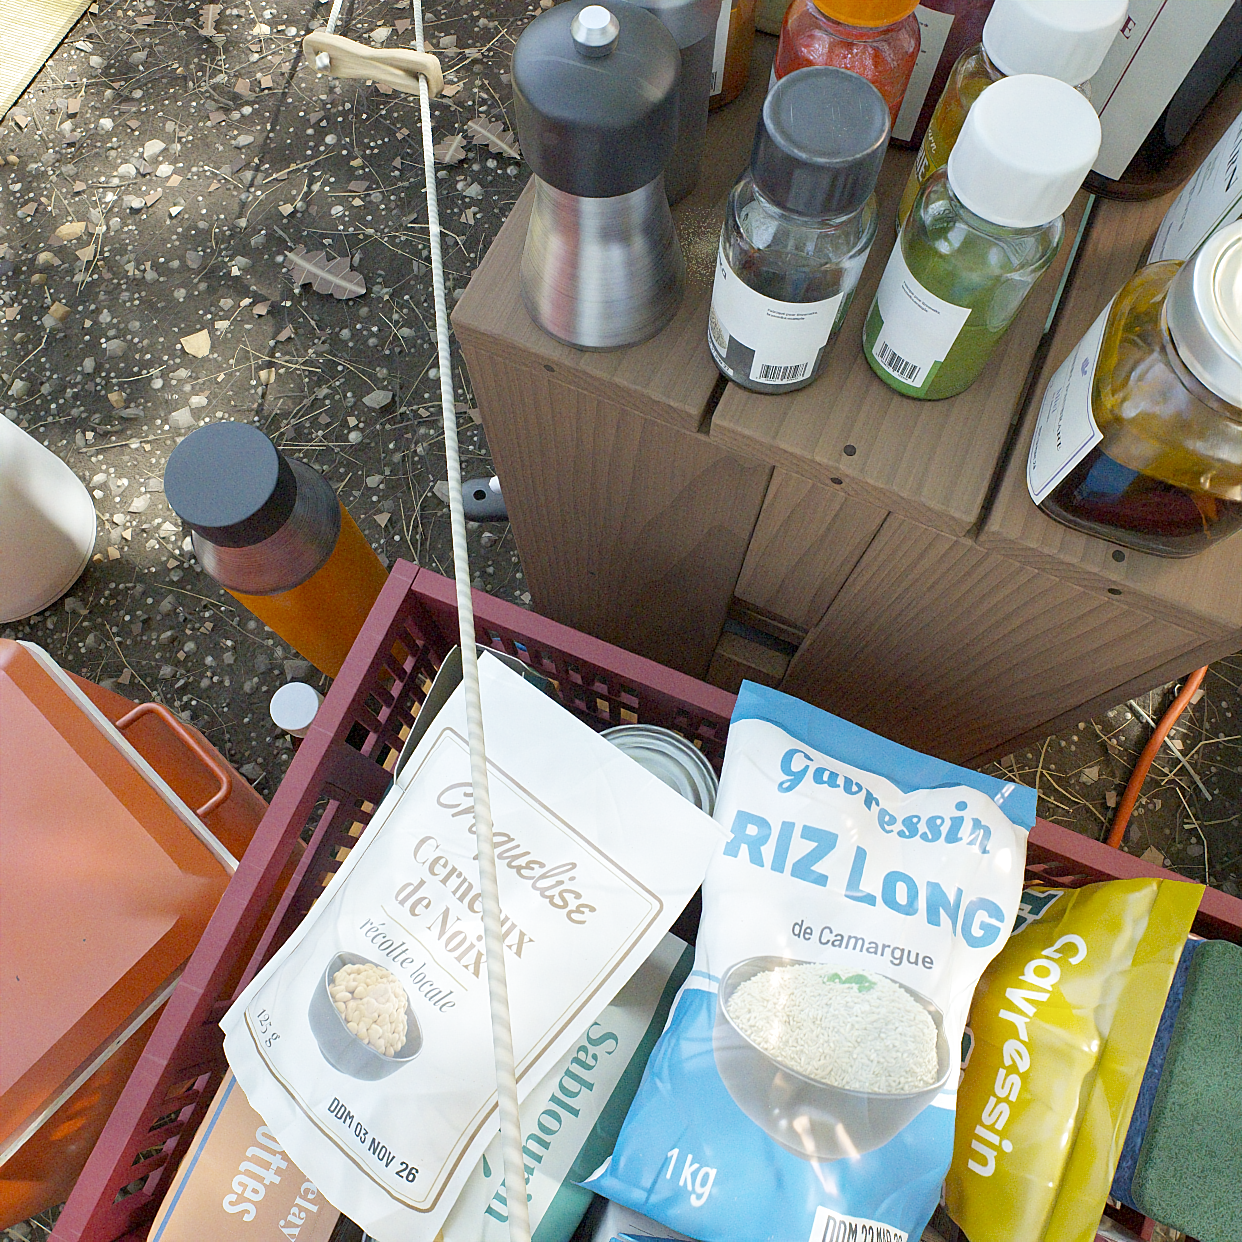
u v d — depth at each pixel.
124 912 0.456
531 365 0.356
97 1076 0.491
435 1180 0.316
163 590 0.772
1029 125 0.244
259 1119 0.367
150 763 0.539
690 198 0.365
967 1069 0.342
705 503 0.402
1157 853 0.702
